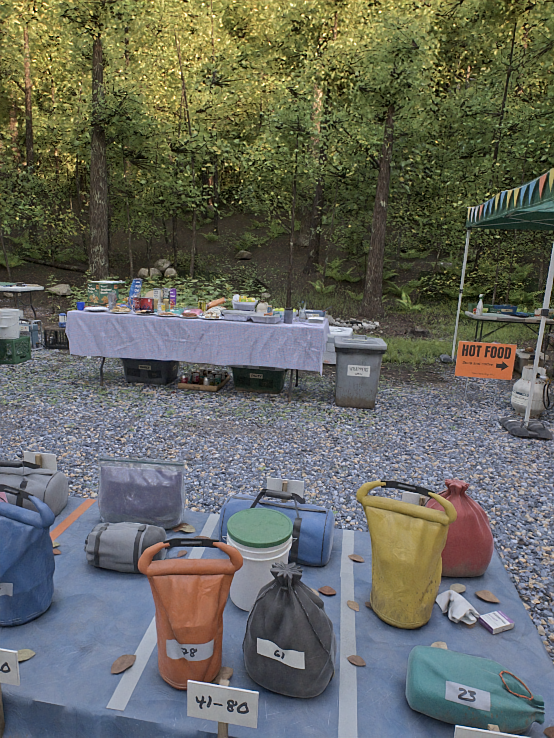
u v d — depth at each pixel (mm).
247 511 1740
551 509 2745
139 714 1249
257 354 4434
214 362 4513
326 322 4794
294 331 4333
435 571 1576
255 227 22619
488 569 1926
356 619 1615
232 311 4607
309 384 5235
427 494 1543
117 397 4484
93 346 4663
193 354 4534
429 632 1577
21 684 1319
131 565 1775
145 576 1781
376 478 3035
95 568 1812
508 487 2998
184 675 1300
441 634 1568
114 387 4824
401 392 5137
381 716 1276
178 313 4755
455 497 1844
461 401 4898
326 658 1287
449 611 1661
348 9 15217
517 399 4423
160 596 1295
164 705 1275
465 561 1821
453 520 1513
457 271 14663
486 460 3418
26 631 1502
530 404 3977
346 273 14964
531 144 11782
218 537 1964
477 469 3261
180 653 1295
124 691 1309
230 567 1318
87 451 3228
